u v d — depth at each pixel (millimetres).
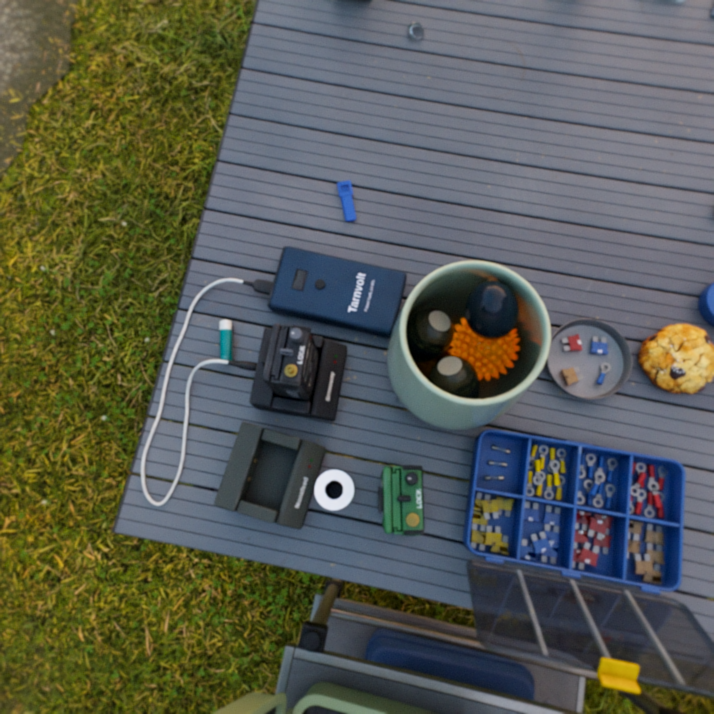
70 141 1569
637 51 771
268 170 753
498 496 658
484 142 751
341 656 750
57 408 1424
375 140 758
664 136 750
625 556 617
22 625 1330
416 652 991
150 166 1549
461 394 579
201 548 657
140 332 1460
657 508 650
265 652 1307
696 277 709
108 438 1409
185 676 1278
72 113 1577
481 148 749
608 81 764
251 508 623
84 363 1447
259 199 741
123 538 1362
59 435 1407
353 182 744
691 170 737
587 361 689
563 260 718
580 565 639
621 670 478
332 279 693
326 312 685
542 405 682
